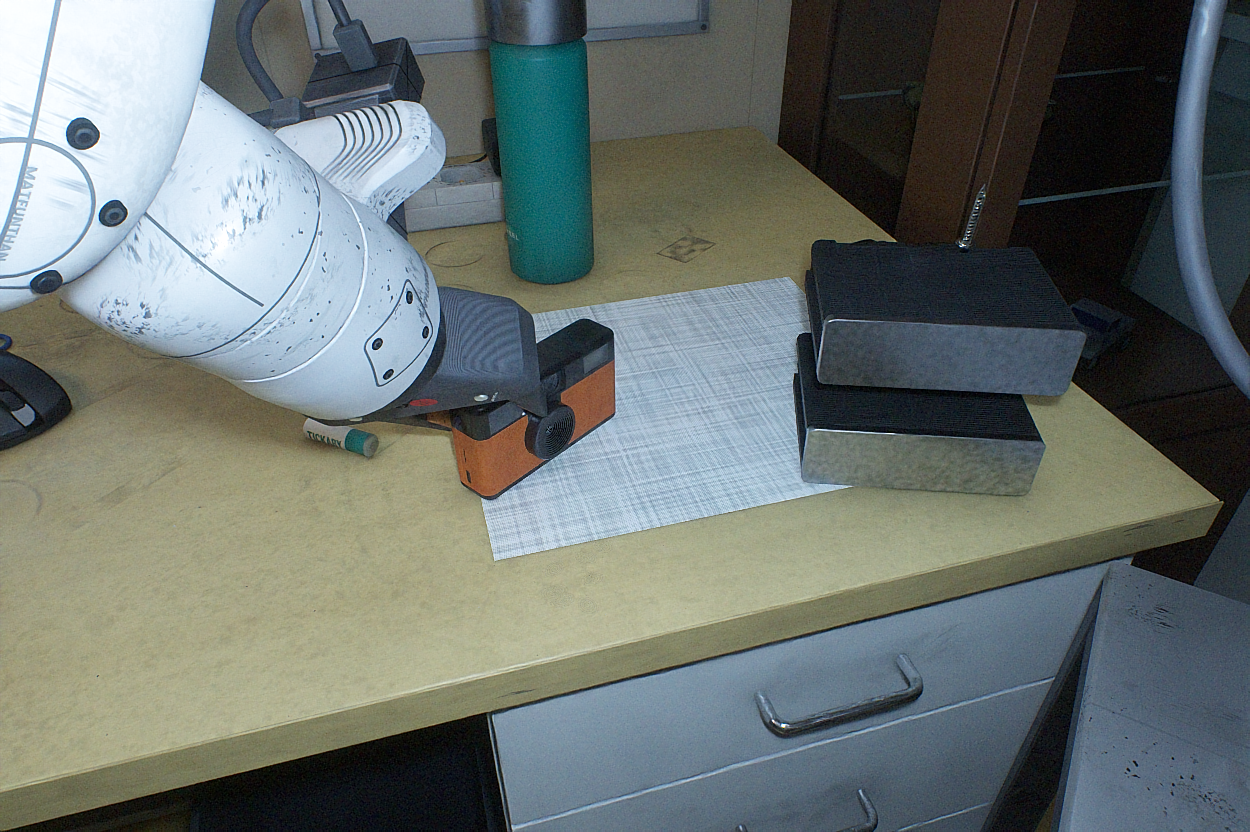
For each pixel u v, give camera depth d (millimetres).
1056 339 427
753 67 996
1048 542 463
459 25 874
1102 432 540
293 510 487
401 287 278
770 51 991
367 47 346
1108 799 365
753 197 846
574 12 587
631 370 597
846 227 788
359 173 301
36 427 539
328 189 247
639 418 552
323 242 235
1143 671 417
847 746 583
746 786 577
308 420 531
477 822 1076
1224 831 353
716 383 584
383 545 464
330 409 291
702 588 438
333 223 241
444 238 775
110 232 154
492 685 401
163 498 496
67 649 410
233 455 527
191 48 153
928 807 682
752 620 428
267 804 954
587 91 635
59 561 456
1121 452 524
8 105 127
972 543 462
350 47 345
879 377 451
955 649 547
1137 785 370
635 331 639
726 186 869
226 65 845
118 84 140
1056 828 382
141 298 205
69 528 476
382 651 408
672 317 655
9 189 133
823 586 439
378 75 347
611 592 436
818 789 609
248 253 209
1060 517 478
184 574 448
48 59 129
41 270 147
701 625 420
